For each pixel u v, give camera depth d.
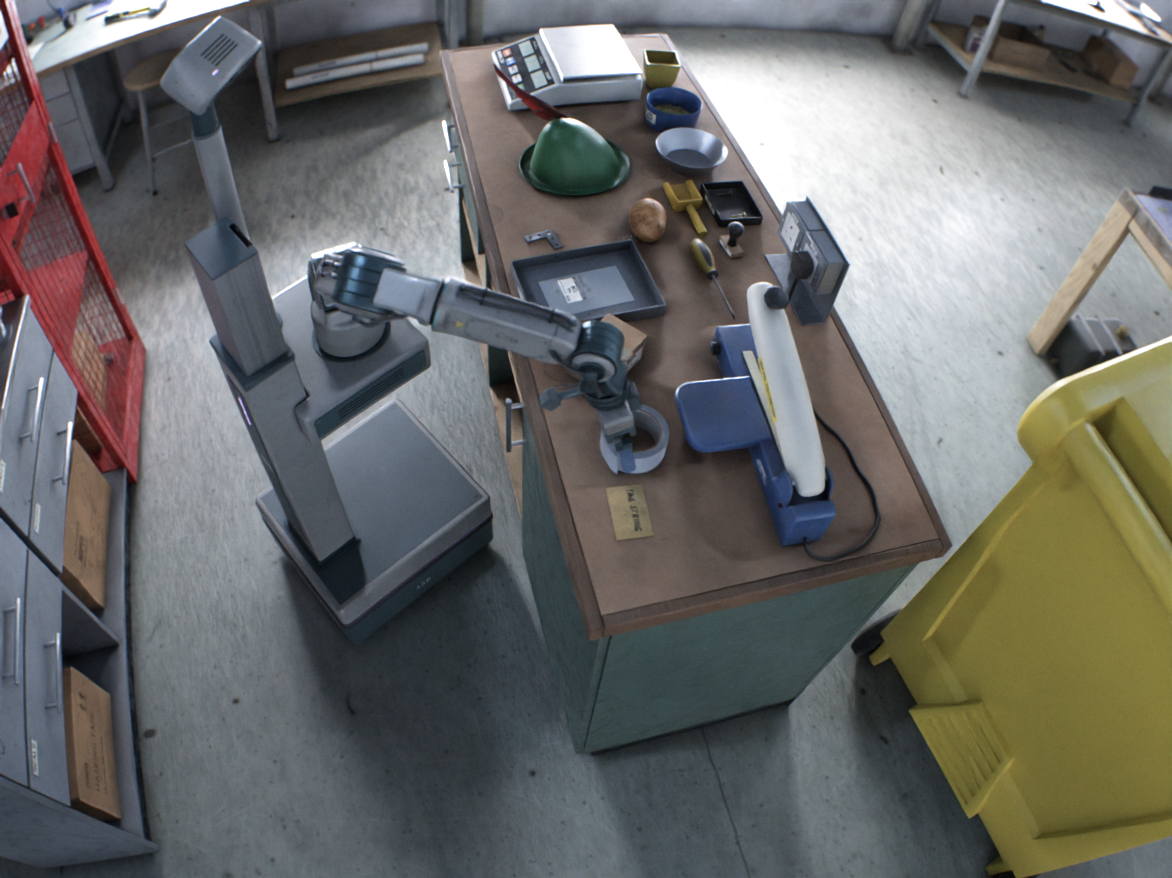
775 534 1.374
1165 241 2.179
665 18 3.684
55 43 2.185
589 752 2.051
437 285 1.072
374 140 3.062
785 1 3.711
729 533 1.363
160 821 1.890
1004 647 1.715
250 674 2.098
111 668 1.921
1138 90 4.587
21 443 1.449
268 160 2.962
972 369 2.901
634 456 1.347
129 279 2.621
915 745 2.262
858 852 2.116
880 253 3.103
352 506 2.067
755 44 3.762
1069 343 2.863
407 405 2.512
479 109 1.778
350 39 3.150
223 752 1.998
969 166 3.528
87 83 2.448
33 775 1.274
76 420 2.023
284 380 1.417
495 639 2.238
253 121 3.081
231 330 1.238
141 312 2.560
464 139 1.718
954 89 3.894
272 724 2.052
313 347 1.550
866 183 3.306
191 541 2.230
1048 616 1.544
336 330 1.470
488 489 2.424
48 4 2.255
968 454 2.723
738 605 1.354
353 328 1.479
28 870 1.745
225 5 2.286
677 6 3.624
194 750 1.986
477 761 2.095
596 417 1.425
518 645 2.240
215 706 2.046
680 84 1.919
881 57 3.920
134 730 1.950
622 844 2.055
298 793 1.989
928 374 2.852
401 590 2.111
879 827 2.151
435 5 3.241
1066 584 1.462
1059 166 3.723
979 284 3.126
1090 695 1.494
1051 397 1.166
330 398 1.504
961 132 3.672
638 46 1.991
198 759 1.978
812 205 1.504
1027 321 3.079
